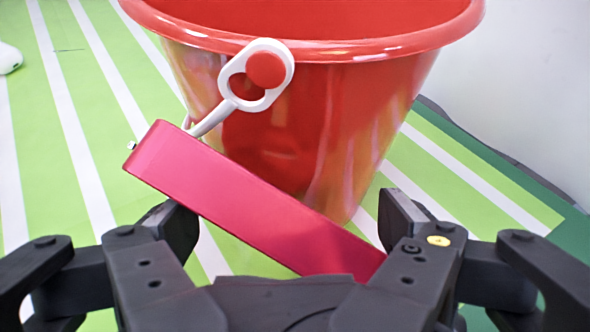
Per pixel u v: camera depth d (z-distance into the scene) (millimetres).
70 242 91
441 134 349
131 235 94
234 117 159
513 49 288
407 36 121
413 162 319
